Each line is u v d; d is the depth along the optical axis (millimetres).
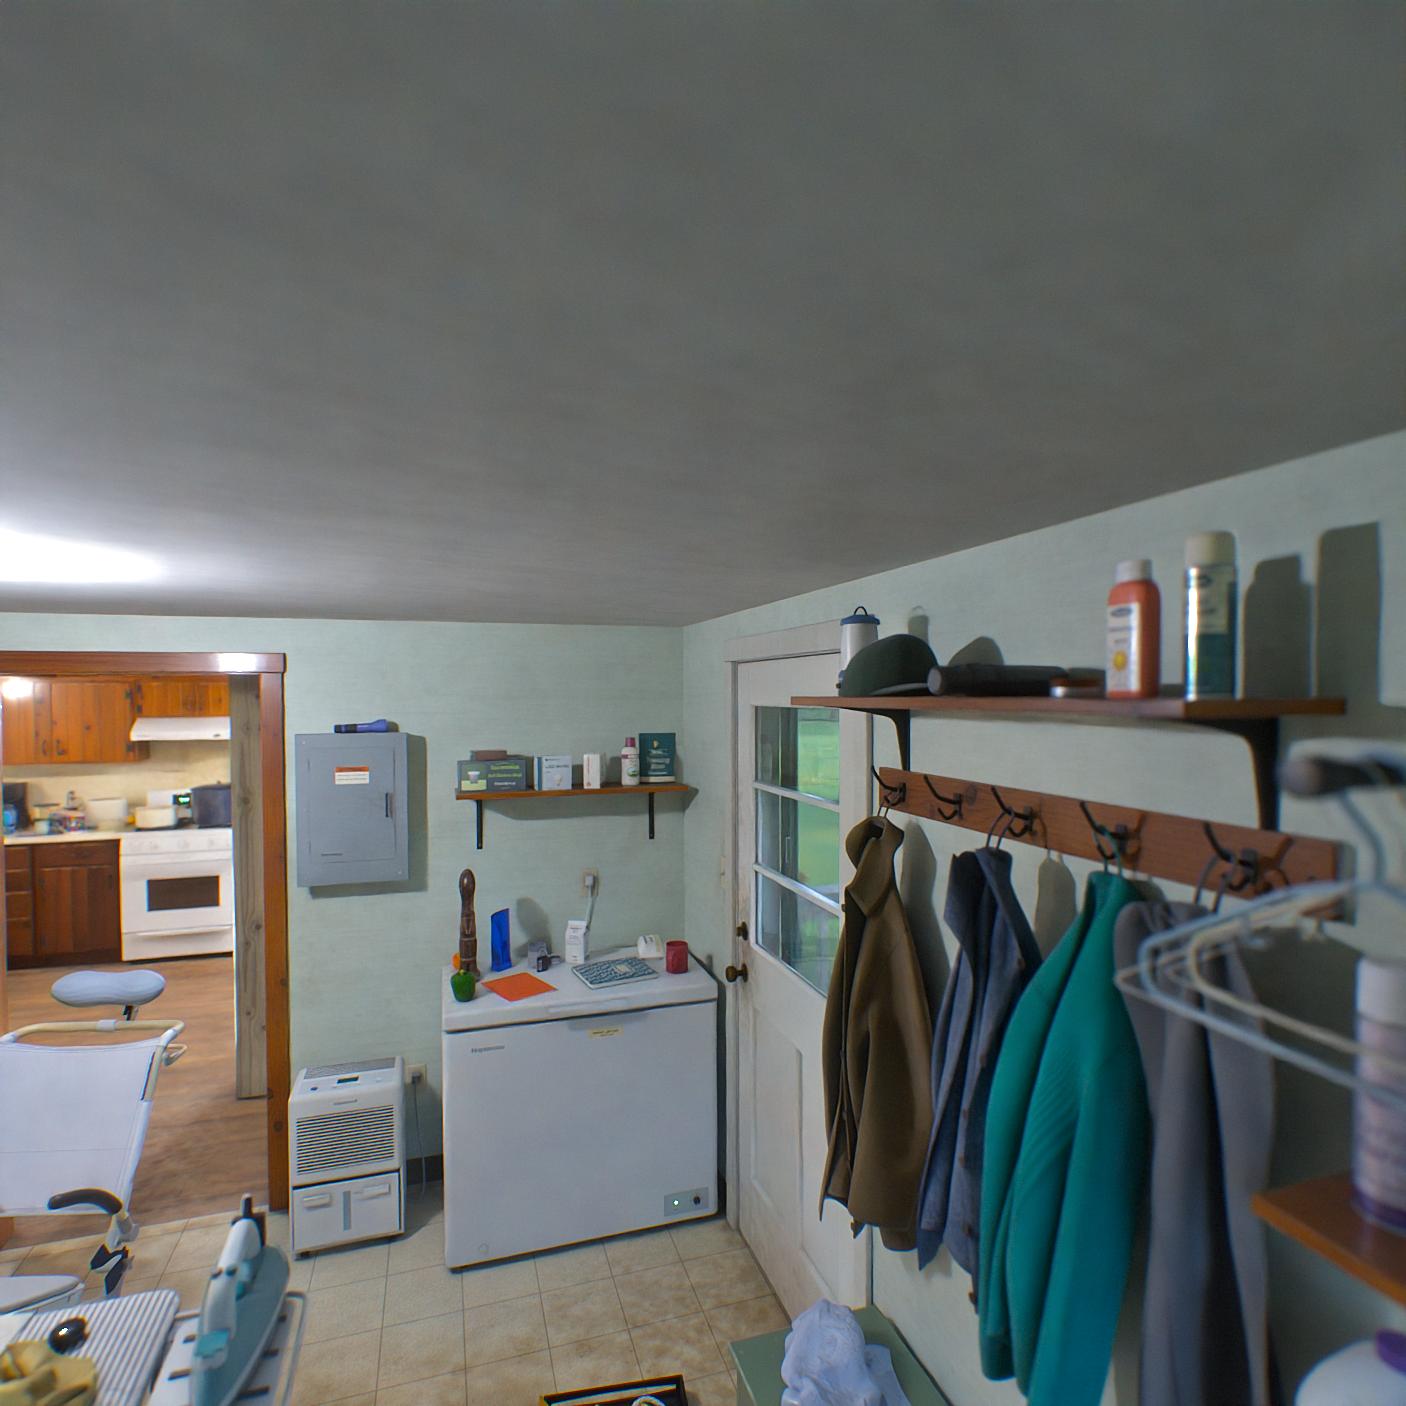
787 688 2412
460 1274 2651
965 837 1594
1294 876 961
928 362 681
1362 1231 763
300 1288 2591
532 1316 2471
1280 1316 1002
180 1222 2917
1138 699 905
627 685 3351
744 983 2782
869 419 823
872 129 399
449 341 637
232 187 442
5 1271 2673
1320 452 944
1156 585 1010
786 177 436
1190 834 1093
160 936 5714
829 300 573
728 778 2847
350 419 817
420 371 696
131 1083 2202
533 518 1283
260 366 684
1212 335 632
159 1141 3447
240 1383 1151
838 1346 1675
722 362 680
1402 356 673
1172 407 792
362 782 2958
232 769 3768
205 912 5789
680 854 3434
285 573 1857
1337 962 934
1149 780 1179
